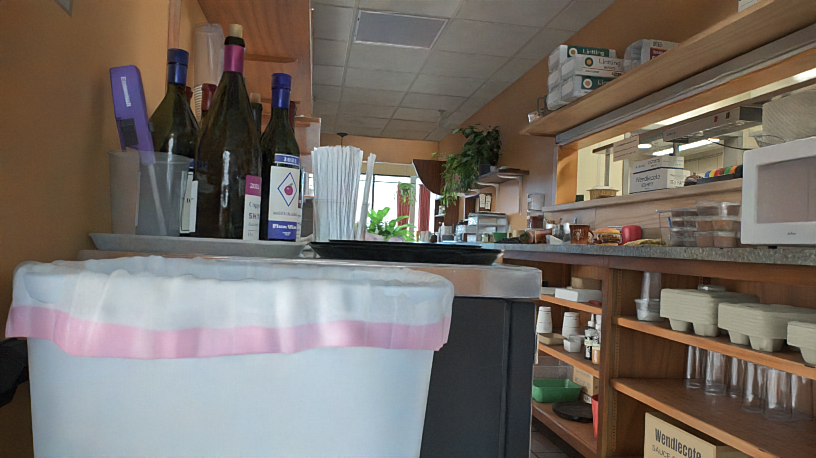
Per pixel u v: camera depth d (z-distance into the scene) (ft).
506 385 2.834
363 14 11.914
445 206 21.798
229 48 2.885
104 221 2.879
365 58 14.746
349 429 1.742
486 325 2.793
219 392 1.689
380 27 12.590
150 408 1.669
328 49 14.184
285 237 3.097
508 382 2.826
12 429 2.077
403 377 1.797
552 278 11.942
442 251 2.901
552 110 11.935
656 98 8.988
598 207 10.981
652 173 9.787
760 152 5.302
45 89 2.198
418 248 2.884
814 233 4.685
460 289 2.763
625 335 7.557
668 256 6.129
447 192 19.339
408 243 2.965
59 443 1.665
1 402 1.962
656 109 9.273
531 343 2.838
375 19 12.152
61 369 1.645
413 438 1.875
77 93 2.487
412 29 12.622
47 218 2.267
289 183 3.110
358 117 21.778
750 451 5.048
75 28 2.435
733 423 5.687
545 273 11.920
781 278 4.721
